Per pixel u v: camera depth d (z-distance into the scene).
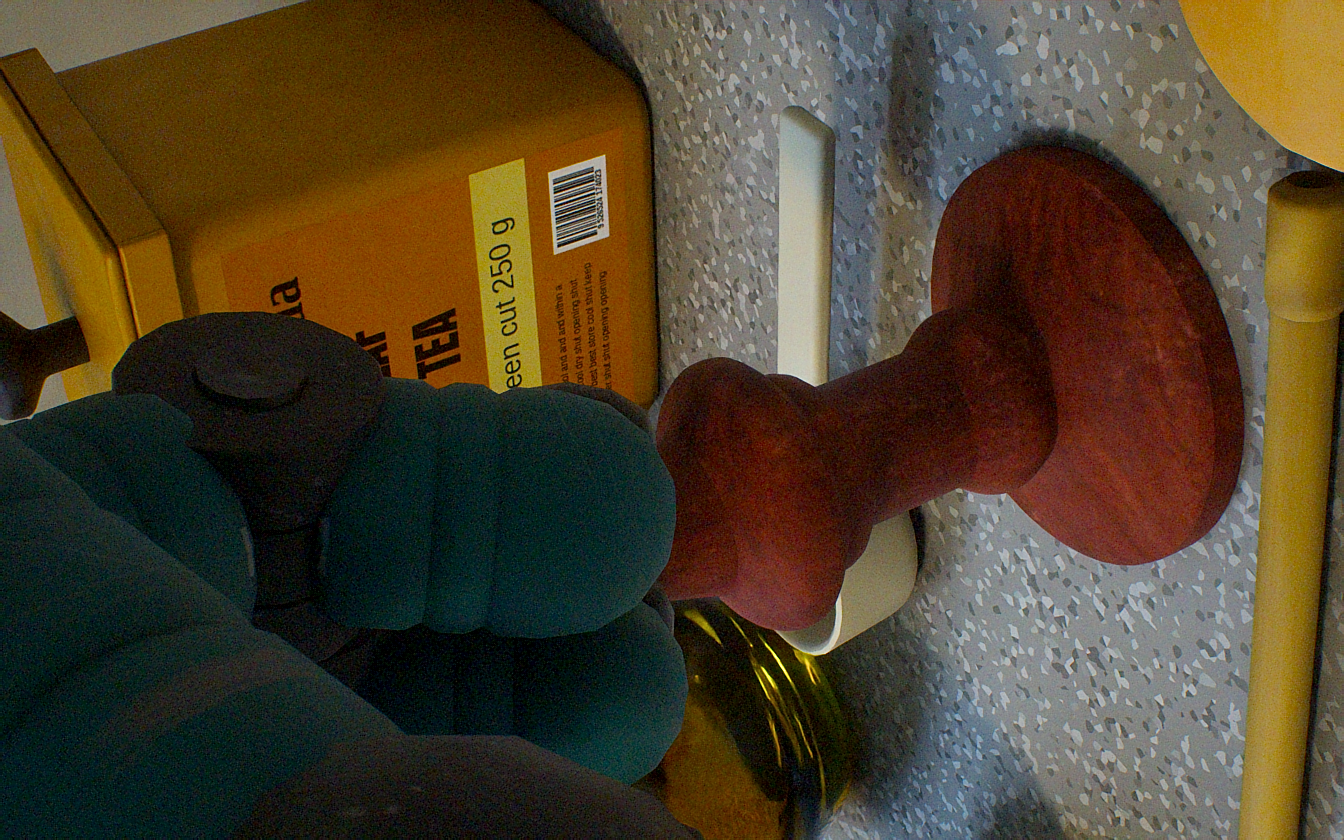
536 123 0.440
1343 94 0.234
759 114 0.411
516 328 0.464
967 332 0.316
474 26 0.475
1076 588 0.368
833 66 0.379
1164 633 0.347
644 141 0.456
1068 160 0.317
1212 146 0.292
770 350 0.445
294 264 0.420
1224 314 0.303
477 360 0.463
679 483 0.294
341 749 0.051
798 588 0.294
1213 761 0.347
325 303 0.430
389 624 0.101
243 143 0.430
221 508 0.092
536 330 0.468
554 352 0.475
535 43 0.467
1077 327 0.312
